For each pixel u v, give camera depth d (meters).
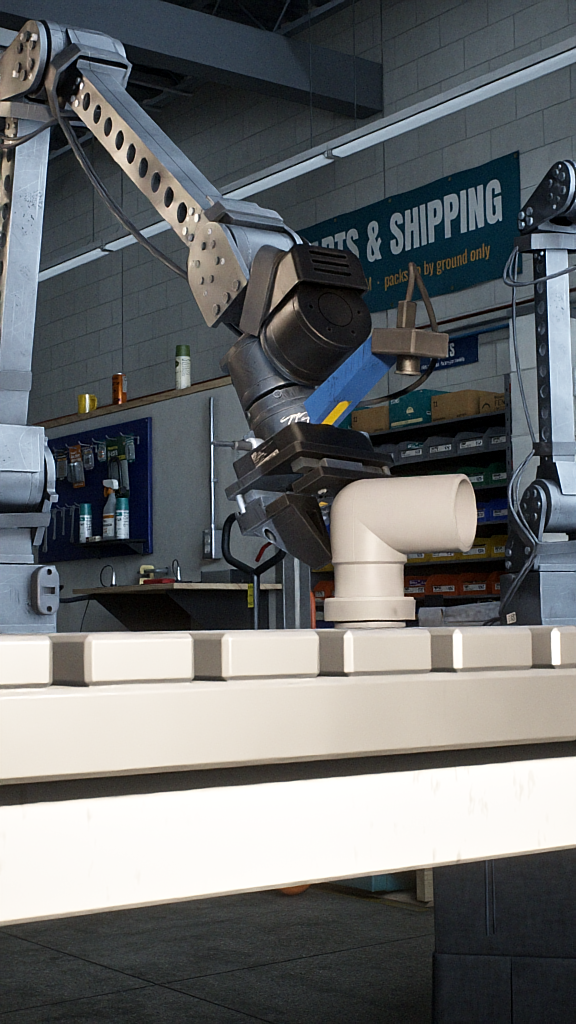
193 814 0.367
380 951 3.852
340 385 0.977
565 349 1.902
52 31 1.306
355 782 0.396
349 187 9.555
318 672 0.380
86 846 0.349
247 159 10.471
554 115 8.158
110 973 3.650
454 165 8.780
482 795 0.421
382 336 0.946
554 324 1.899
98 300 12.075
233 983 3.528
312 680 0.379
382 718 0.390
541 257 1.913
